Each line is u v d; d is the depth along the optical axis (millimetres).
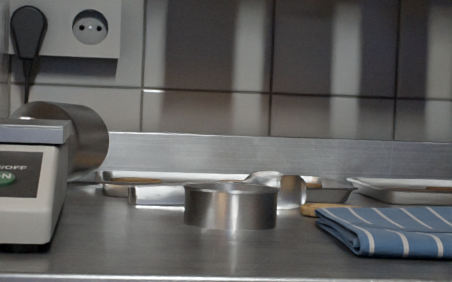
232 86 1193
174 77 1184
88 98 1174
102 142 1058
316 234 764
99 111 1176
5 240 602
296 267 603
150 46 1179
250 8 1191
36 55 1105
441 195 1030
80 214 838
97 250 641
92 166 1056
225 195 769
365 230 664
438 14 1220
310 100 1206
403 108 1221
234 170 1181
